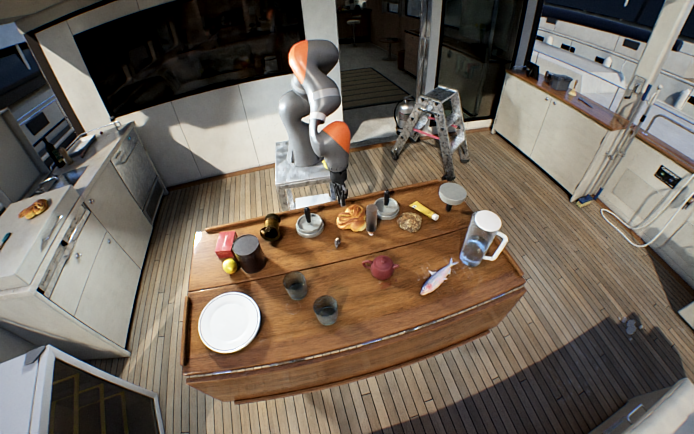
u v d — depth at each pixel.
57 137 3.564
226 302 1.017
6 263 0.869
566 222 2.038
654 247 1.649
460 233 1.203
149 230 2.220
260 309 1.010
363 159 2.933
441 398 1.249
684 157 1.378
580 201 2.125
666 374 1.001
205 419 1.230
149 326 1.663
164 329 1.650
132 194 2.041
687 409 0.604
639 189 1.743
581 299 1.510
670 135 2.898
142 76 3.534
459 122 2.541
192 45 5.611
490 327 1.176
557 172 2.316
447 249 1.146
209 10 7.524
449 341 1.108
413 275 1.071
